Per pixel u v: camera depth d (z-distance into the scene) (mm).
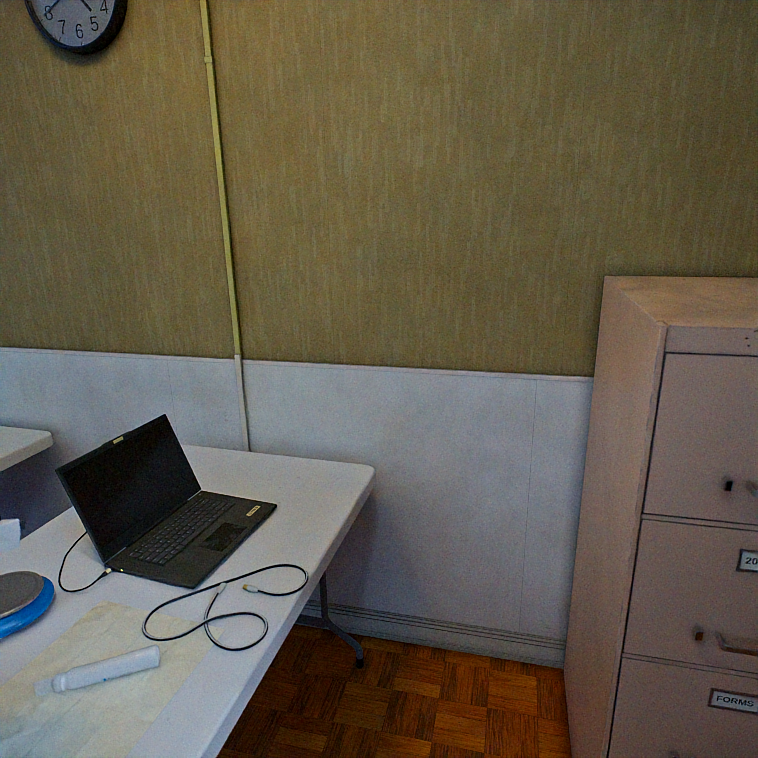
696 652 1030
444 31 1394
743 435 895
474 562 1824
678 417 911
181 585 1171
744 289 1191
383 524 1864
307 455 1853
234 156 1617
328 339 1719
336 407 1774
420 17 1397
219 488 1593
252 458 1779
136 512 1346
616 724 1119
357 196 1567
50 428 2087
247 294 1738
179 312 1815
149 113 1639
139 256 1789
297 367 1764
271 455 1797
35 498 2216
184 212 1706
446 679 1819
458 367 1647
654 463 943
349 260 1628
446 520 1802
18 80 1706
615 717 1115
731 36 1261
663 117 1338
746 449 901
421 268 1585
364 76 1469
